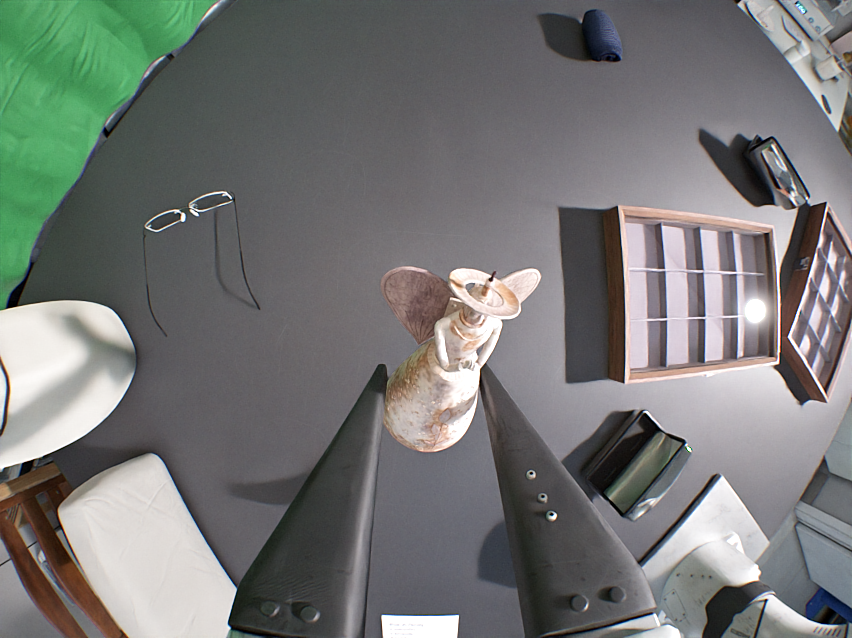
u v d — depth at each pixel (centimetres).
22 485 69.5
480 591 41.2
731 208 40.5
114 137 39.4
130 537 28.1
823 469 124.1
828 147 40.4
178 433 40.4
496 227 40.3
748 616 25.1
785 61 40.0
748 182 40.4
